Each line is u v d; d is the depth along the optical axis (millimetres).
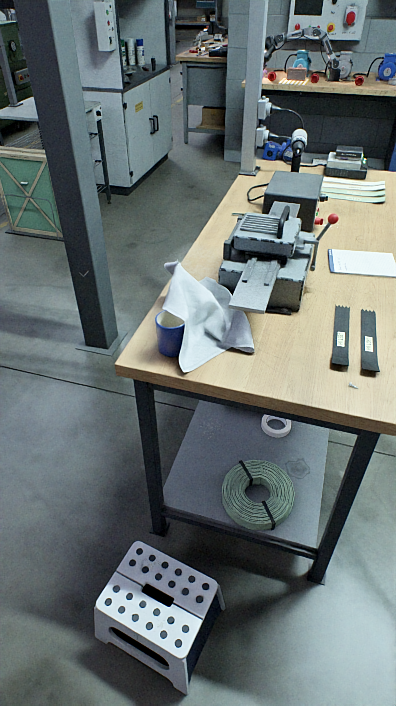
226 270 1285
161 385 1190
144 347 1188
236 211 1820
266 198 1643
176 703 1317
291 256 1273
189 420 2123
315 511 1584
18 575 1595
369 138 4305
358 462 1141
